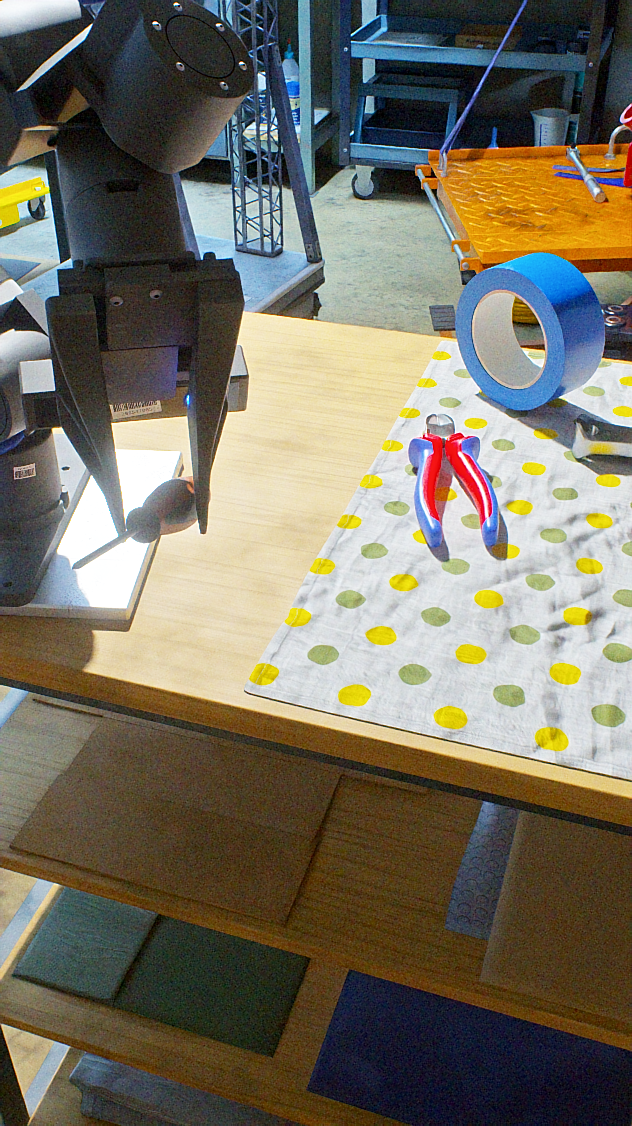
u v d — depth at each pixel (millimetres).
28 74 541
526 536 776
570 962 777
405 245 3531
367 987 1029
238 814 885
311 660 674
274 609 715
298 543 774
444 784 651
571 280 862
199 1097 1149
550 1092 945
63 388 549
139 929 1078
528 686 653
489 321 928
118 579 725
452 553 760
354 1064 964
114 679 665
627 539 771
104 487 559
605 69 3776
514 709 638
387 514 800
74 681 677
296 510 807
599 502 809
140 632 698
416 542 771
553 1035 988
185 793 903
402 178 4070
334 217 3746
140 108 508
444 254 3465
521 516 796
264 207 3834
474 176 2340
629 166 2167
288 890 826
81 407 517
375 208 3813
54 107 544
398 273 3346
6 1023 1017
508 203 2203
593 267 2053
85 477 817
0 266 704
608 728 624
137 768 926
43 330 698
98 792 905
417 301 3177
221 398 531
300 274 2877
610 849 855
